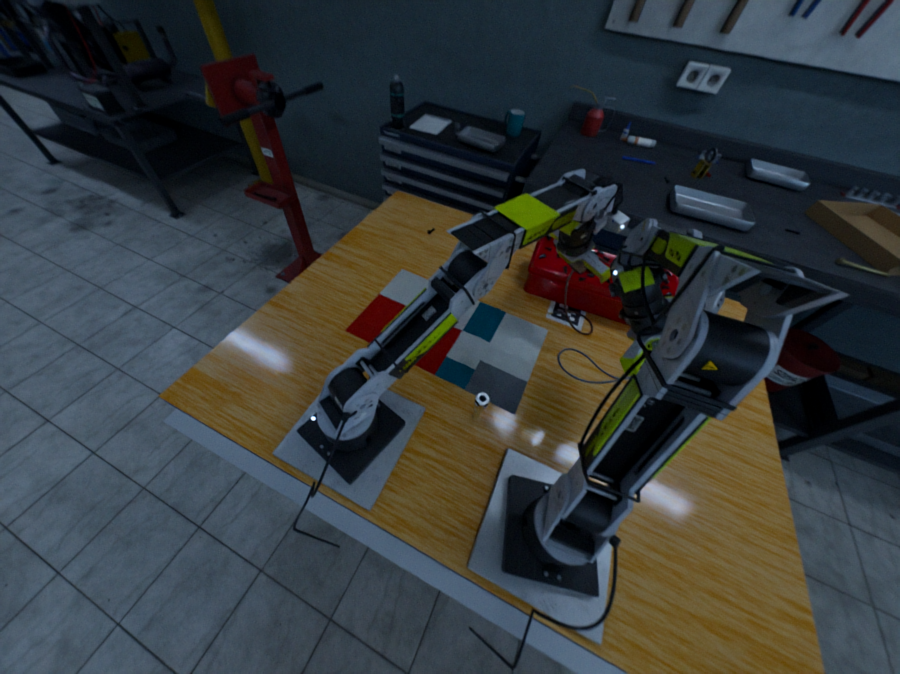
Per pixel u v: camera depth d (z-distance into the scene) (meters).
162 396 0.619
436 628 1.059
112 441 1.339
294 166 2.579
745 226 0.998
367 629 1.046
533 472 0.572
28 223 2.131
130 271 1.935
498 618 0.459
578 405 0.675
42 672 0.937
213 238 2.178
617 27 1.253
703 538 0.539
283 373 0.669
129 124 2.489
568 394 0.689
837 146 1.243
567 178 0.526
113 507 1.198
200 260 2.038
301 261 1.922
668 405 0.342
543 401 0.674
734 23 1.106
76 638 0.984
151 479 1.264
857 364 1.607
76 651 0.968
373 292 0.832
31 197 2.304
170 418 0.598
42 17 1.859
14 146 2.712
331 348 0.716
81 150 2.293
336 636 1.030
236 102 1.319
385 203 1.093
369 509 0.518
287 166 1.533
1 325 1.639
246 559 1.134
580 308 0.841
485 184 1.454
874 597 1.203
